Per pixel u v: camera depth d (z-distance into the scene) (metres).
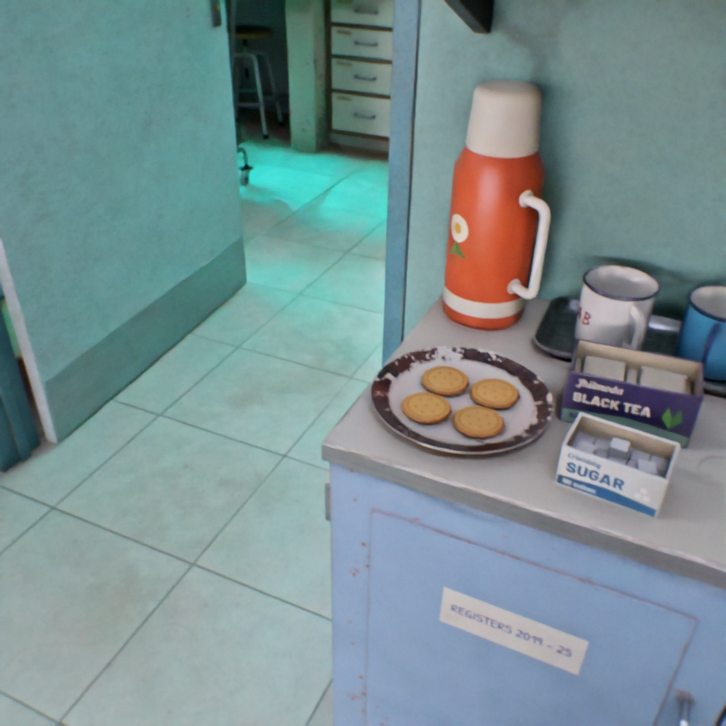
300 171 3.810
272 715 1.327
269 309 2.581
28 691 1.359
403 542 0.760
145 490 1.810
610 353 0.771
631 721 0.748
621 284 0.885
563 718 0.792
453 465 0.698
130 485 1.824
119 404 2.104
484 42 0.857
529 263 0.886
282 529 1.707
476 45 0.862
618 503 0.654
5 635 1.459
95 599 1.535
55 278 1.800
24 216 1.666
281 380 2.216
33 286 1.738
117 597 1.540
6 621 1.486
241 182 3.574
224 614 1.508
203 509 1.758
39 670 1.396
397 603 0.814
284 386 2.190
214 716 1.324
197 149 2.243
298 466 1.892
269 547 1.661
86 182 1.828
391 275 1.067
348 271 2.842
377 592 0.820
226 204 2.470
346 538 0.800
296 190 3.576
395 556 0.776
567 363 0.850
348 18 3.740
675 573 0.621
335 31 3.803
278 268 2.855
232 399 2.131
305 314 2.555
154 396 2.139
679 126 0.814
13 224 1.642
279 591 1.559
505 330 0.911
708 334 0.790
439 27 0.870
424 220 1.005
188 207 2.265
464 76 0.886
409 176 0.978
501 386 0.789
